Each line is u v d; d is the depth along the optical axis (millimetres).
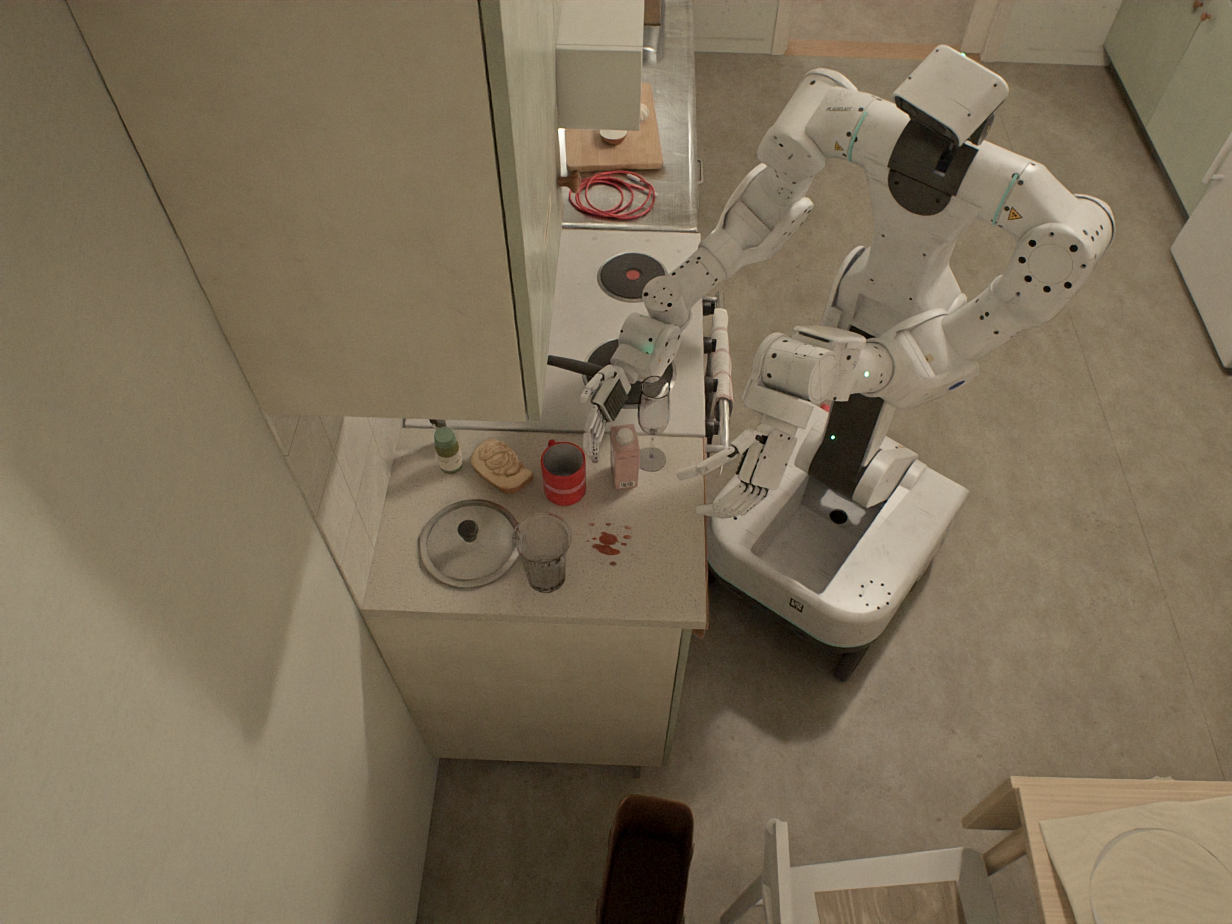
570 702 1912
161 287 896
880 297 1613
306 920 1371
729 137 3847
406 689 1889
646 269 2074
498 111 795
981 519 2767
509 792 2297
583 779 2316
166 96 791
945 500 2352
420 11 722
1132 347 3175
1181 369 3118
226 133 820
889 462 2051
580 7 1229
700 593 1615
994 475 2860
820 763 2342
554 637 1656
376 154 833
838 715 2415
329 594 1440
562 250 2121
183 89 785
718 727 2395
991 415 2997
